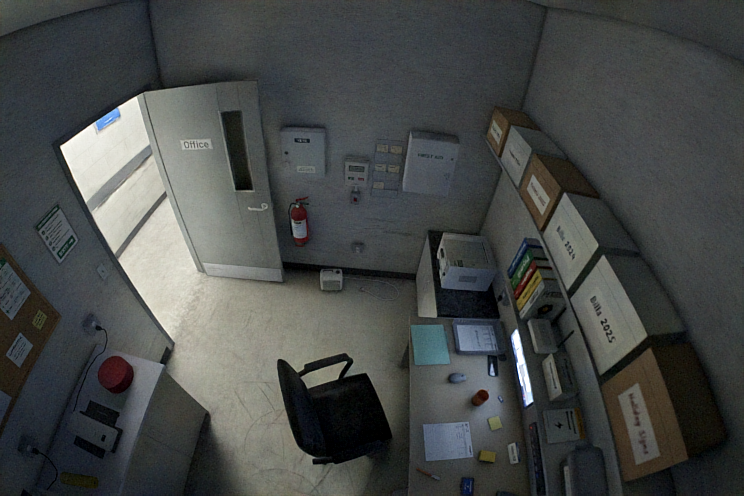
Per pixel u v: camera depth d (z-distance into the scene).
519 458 1.359
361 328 2.907
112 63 1.438
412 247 3.037
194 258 3.153
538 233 1.320
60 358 1.294
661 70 0.693
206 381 2.417
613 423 0.670
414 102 2.056
